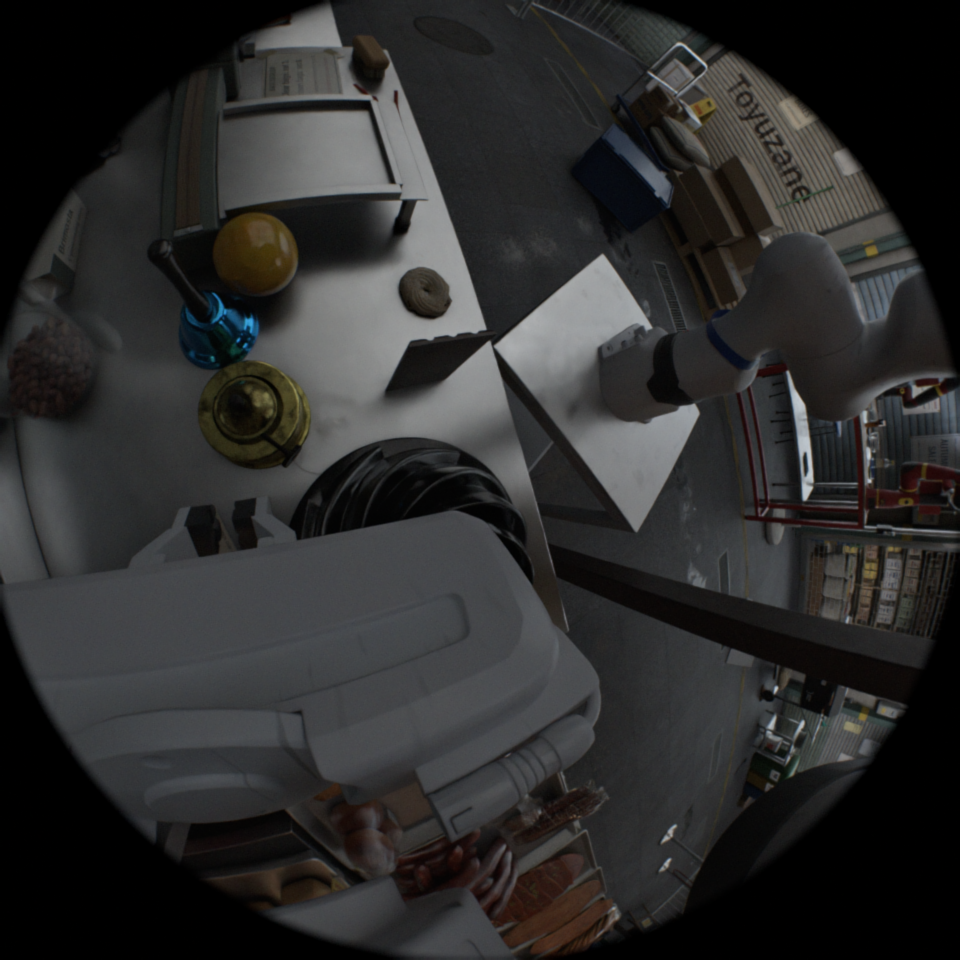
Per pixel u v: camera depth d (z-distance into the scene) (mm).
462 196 1276
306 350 280
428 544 103
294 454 232
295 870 338
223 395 209
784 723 3530
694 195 1654
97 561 192
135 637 51
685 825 2380
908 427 1795
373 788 51
